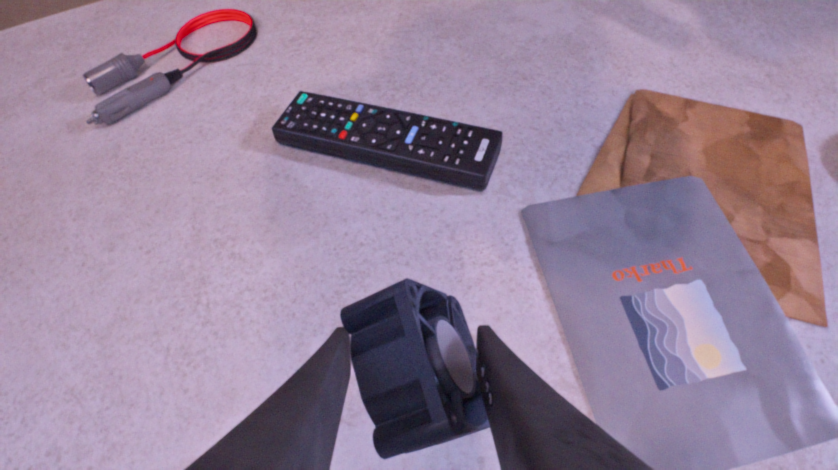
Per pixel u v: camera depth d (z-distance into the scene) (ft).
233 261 1.114
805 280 0.990
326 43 1.578
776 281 0.993
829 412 0.835
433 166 1.164
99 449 0.885
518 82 1.409
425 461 0.849
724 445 0.823
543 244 1.079
